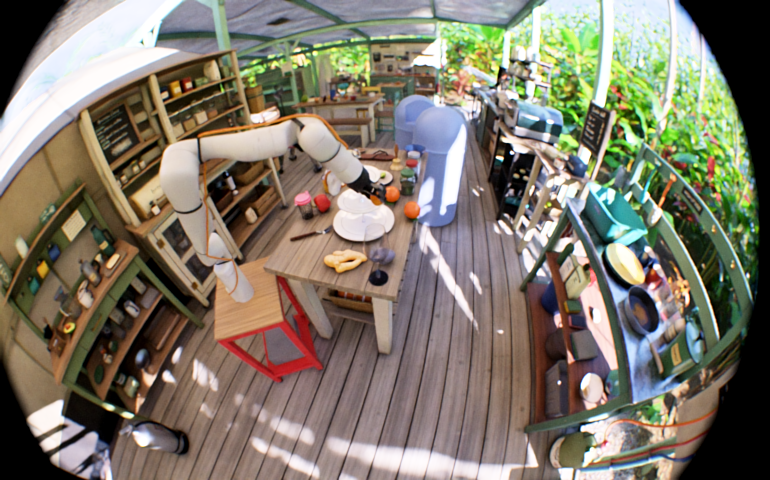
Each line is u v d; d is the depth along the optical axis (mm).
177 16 1443
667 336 347
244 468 813
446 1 2372
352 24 3518
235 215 2266
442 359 1313
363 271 855
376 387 1223
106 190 920
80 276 726
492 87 3926
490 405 1053
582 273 910
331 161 541
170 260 1263
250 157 440
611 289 591
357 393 1202
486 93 3147
